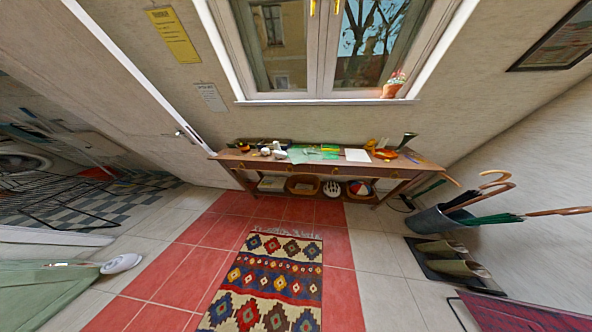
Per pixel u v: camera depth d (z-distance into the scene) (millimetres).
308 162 664
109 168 1639
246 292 684
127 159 1507
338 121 764
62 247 760
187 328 583
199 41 536
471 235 787
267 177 1294
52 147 1391
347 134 833
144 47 577
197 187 1512
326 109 712
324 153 762
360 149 816
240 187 1372
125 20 510
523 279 583
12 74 655
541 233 548
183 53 575
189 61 598
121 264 735
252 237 956
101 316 619
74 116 1005
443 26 475
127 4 473
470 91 564
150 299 669
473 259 762
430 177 1096
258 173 1320
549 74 490
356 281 723
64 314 626
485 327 507
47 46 485
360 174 722
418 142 817
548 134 554
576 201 481
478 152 791
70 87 628
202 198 1343
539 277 543
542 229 547
